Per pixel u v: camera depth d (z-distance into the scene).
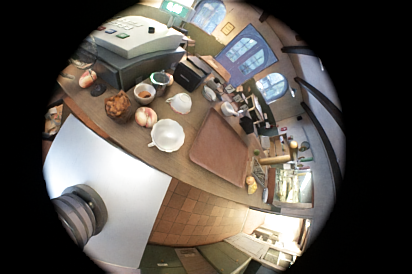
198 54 2.122
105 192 0.184
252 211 2.335
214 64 1.139
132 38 0.103
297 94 1.462
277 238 1.283
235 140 0.516
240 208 1.894
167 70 0.342
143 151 0.236
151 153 0.249
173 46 0.235
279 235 1.454
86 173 0.154
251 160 0.627
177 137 0.284
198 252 0.796
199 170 0.332
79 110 0.497
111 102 0.137
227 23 0.859
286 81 1.527
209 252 0.813
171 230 0.916
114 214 0.177
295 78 1.114
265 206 0.817
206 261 0.598
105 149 0.215
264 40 0.897
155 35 0.134
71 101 0.385
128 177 0.247
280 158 0.546
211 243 1.185
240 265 0.462
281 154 2.199
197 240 1.062
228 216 1.586
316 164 0.931
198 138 0.353
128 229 0.185
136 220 0.216
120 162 0.242
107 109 0.138
